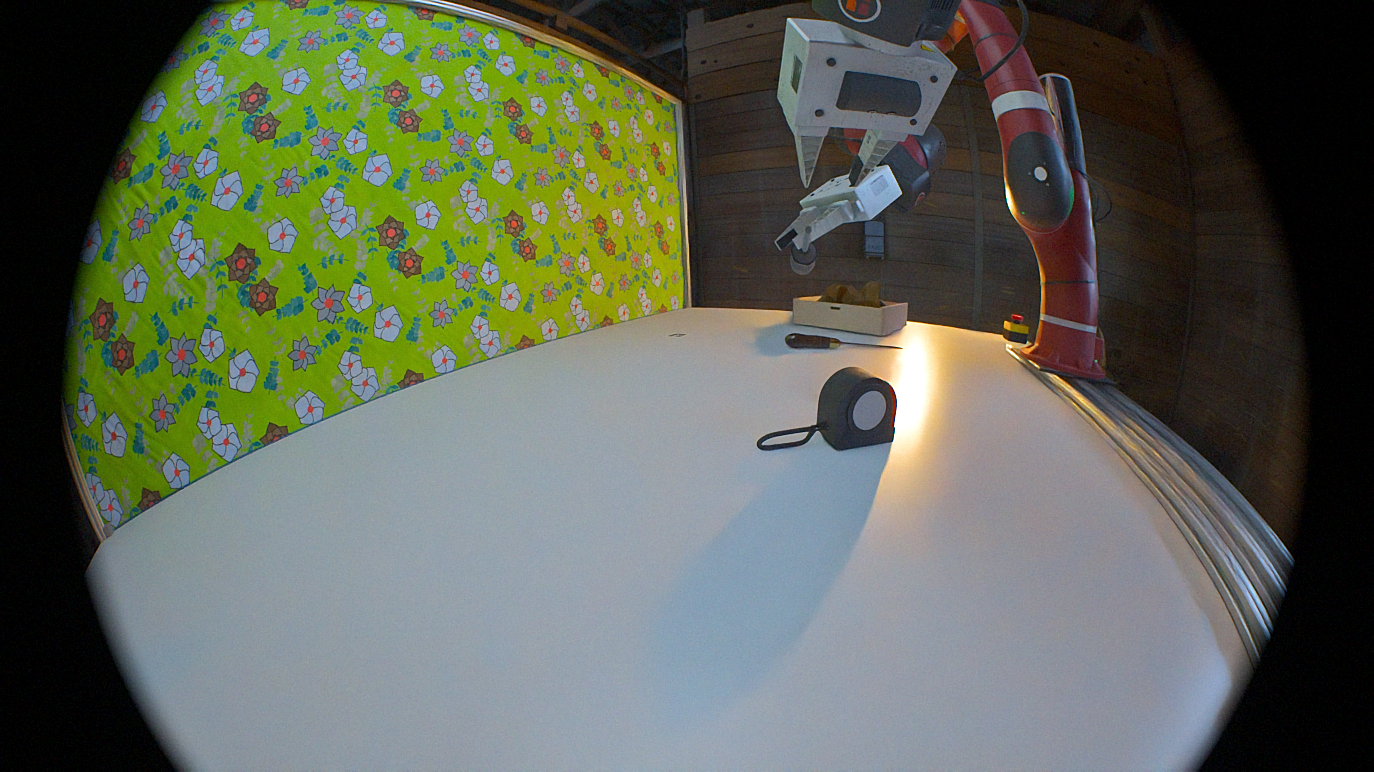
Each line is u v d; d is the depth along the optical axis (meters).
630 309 1.214
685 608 0.172
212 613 0.082
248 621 0.097
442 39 0.427
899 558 0.187
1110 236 0.993
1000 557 0.166
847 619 0.154
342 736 0.070
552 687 0.126
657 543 0.221
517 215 0.772
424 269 0.605
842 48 0.142
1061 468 0.235
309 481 0.272
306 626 0.117
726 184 2.115
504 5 2.829
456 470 0.310
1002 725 0.076
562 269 0.935
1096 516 0.166
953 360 0.616
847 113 0.196
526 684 0.125
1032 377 0.504
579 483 0.290
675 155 1.273
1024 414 0.357
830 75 0.164
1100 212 0.985
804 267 0.462
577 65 0.767
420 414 0.463
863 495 0.252
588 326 1.060
